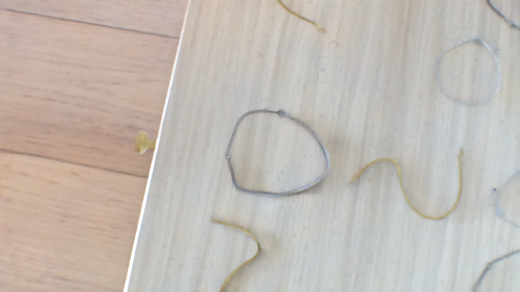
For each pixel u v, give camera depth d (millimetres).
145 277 831
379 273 840
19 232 1212
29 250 1205
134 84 1285
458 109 894
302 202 858
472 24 924
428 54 911
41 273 1196
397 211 859
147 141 884
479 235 854
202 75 895
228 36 909
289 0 924
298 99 891
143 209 851
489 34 921
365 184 866
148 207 852
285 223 852
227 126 880
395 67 905
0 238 1208
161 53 1301
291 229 850
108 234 1216
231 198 857
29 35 1303
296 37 912
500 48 916
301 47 908
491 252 849
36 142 1252
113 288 1193
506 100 899
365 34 915
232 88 892
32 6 1317
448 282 839
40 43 1299
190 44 905
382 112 890
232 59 902
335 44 911
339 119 886
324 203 859
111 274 1199
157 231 845
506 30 923
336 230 851
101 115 1268
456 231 855
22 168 1240
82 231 1216
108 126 1263
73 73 1287
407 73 904
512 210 863
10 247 1205
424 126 887
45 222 1218
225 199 857
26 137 1254
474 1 932
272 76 897
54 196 1229
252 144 875
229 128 879
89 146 1253
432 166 874
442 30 920
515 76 907
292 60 904
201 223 849
